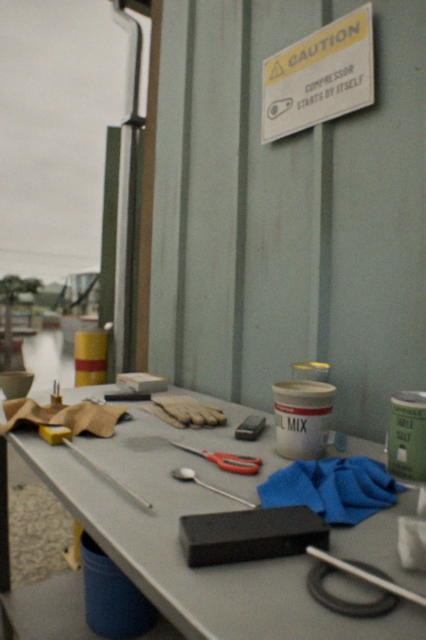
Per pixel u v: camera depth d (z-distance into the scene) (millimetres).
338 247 993
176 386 1491
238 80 1249
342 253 984
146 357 1690
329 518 522
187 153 1482
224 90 1336
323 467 669
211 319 1367
